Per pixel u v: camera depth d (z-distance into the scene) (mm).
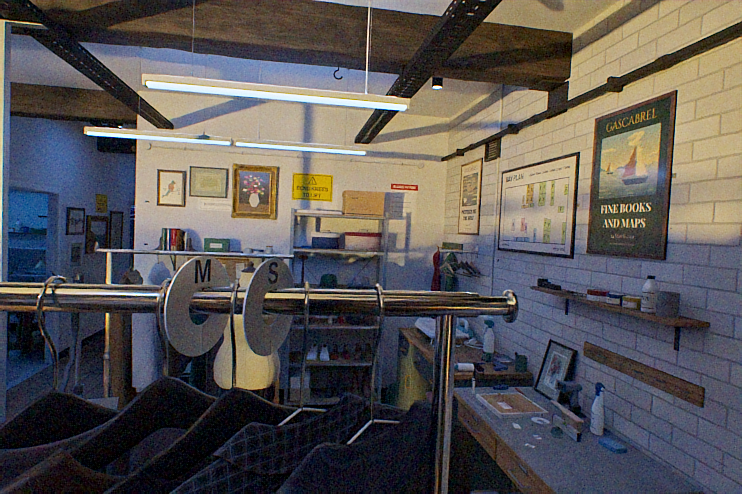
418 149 4967
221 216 4663
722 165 1791
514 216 3429
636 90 2260
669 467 1983
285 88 2118
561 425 2314
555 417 2372
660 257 2057
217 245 4494
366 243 4508
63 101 4464
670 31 2067
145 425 402
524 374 3058
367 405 514
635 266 2223
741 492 1669
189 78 2048
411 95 3110
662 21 2115
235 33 2479
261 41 2500
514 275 3418
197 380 2812
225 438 420
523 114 3375
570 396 2501
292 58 2685
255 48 2557
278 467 406
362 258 4921
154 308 402
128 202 8046
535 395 2795
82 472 360
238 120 4648
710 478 1792
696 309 1881
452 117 4904
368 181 4894
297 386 4486
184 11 2431
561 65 2797
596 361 2477
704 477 1817
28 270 7458
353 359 4615
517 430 2279
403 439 471
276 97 2122
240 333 2469
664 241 2039
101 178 6878
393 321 5009
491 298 459
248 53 2632
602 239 2450
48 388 4835
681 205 1973
